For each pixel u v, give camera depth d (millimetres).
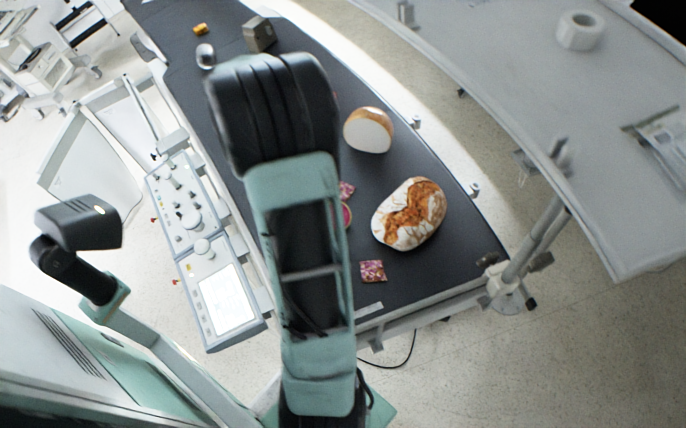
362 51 1570
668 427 799
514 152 666
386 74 1504
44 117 3001
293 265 332
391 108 766
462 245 686
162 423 341
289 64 198
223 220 1089
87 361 454
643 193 148
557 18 162
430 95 1383
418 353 1453
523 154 655
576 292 1063
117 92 1511
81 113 1622
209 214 1095
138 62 2486
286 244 319
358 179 815
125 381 503
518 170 1174
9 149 3206
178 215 1127
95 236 398
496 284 541
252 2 1989
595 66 152
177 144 1194
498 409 1262
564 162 179
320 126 219
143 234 2220
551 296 1133
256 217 299
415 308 642
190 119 1094
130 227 2276
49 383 234
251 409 1646
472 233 672
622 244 166
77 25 2766
